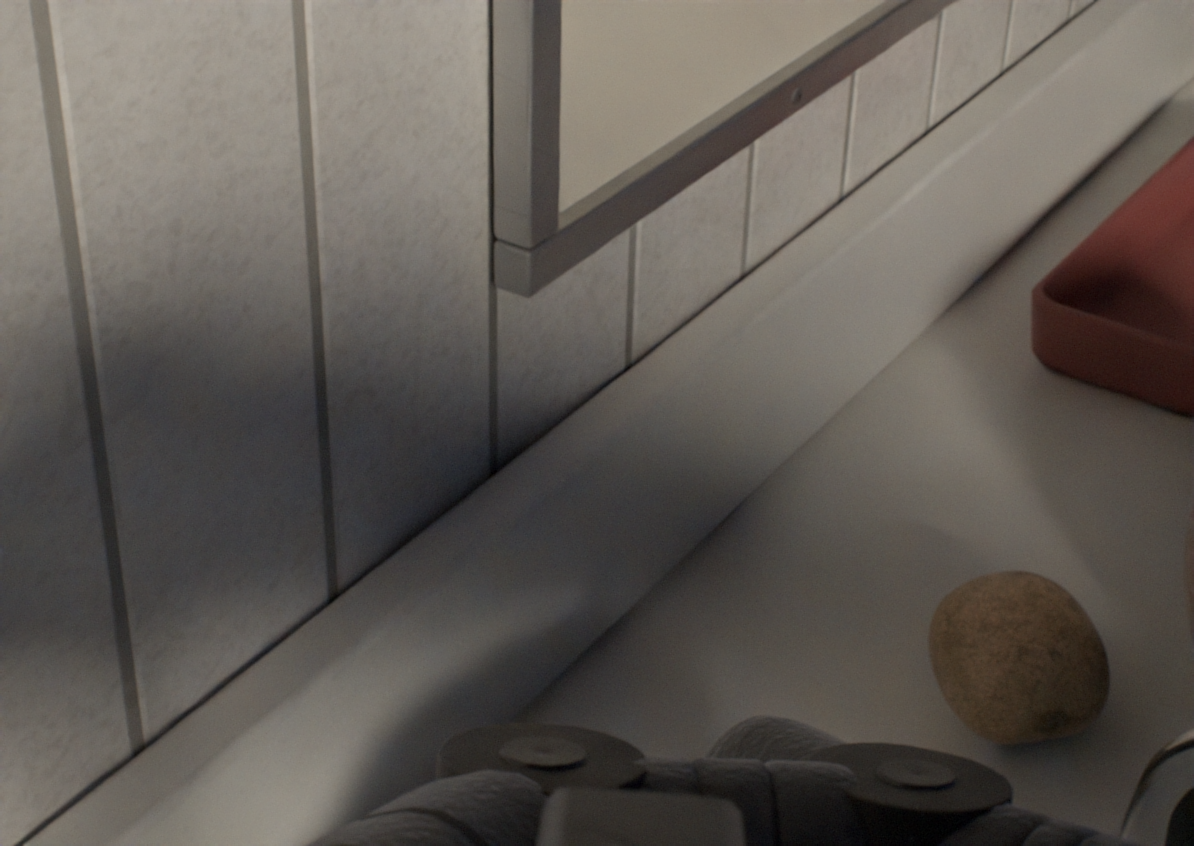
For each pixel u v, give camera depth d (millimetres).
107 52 373
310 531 481
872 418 699
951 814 213
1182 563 632
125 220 391
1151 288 775
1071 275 741
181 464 431
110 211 387
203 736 450
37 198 370
